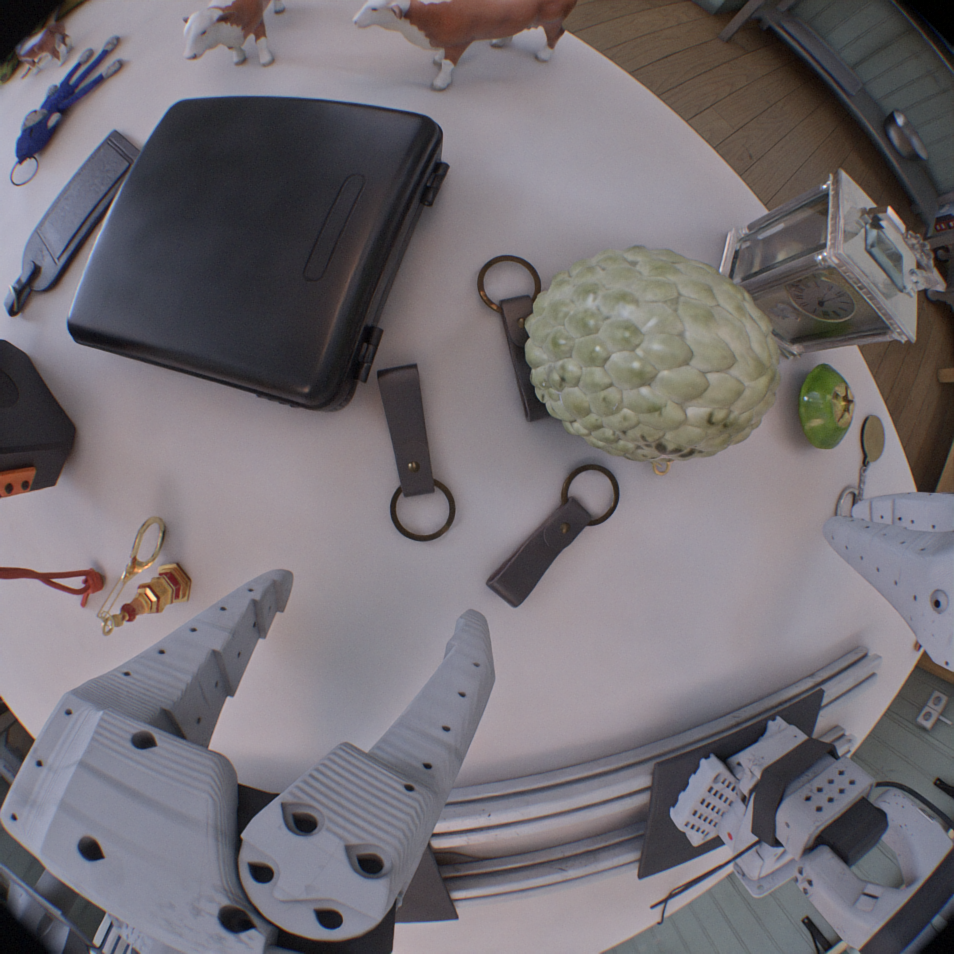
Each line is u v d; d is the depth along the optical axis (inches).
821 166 38.64
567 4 5.34
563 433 8.68
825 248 5.05
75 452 7.36
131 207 5.25
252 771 8.76
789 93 36.83
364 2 6.62
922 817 3.11
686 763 8.52
